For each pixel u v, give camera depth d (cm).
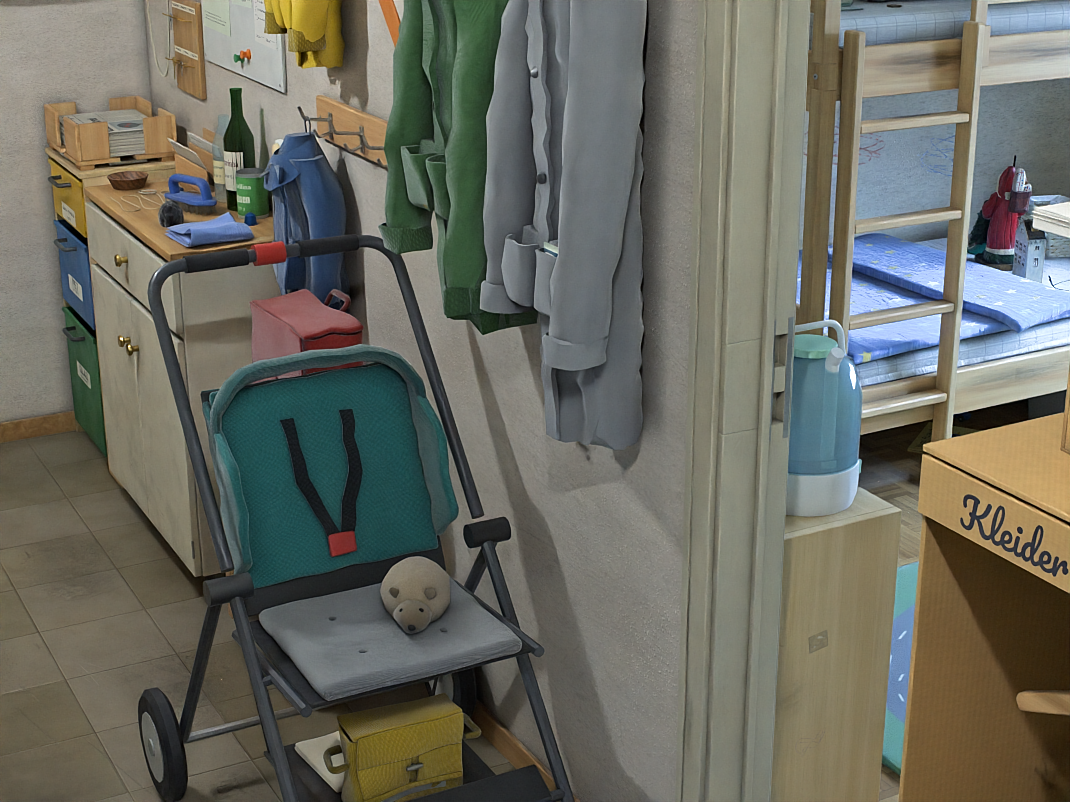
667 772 284.7
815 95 396.8
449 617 293.2
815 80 395.9
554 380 266.5
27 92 477.9
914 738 159.8
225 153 406.1
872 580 294.3
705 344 250.6
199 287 379.0
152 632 391.5
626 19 239.9
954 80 414.0
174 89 472.7
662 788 287.2
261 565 299.7
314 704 272.0
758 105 238.1
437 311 337.5
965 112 414.1
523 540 319.7
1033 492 139.4
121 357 429.1
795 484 288.0
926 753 161.3
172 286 376.2
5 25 469.5
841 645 295.4
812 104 398.3
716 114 238.3
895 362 436.6
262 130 412.6
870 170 534.7
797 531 284.4
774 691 273.6
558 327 251.9
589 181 242.7
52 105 478.6
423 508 313.9
